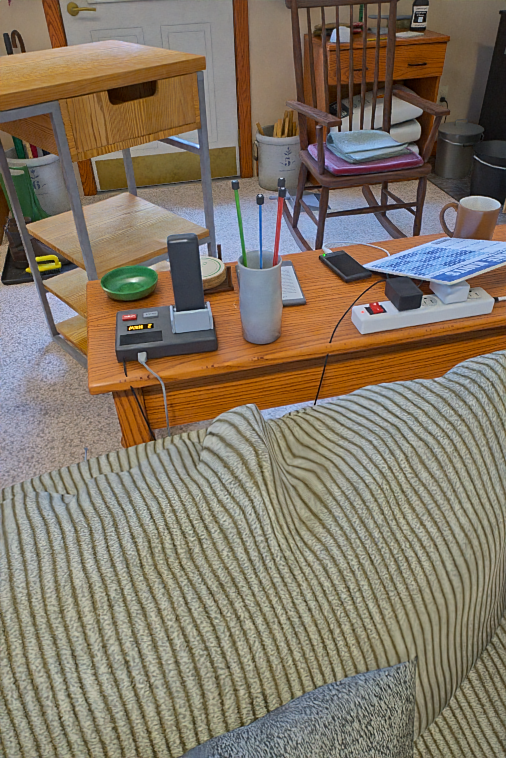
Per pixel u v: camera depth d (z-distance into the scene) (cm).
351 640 56.7
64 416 190.6
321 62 303.5
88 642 49.7
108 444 179.5
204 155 175.7
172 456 68.1
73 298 201.1
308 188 278.2
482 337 106.3
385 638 58.2
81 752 47.0
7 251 284.7
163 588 53.9
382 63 300.8
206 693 50.2
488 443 65.8
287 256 119.9
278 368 99.3
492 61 335.9
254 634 53.5
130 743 48.1
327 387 104.9
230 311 103.5
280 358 93.2
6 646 48.7
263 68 329.1
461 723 71.5
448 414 68.6
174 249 85.0
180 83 158.8
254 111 342.4
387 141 252.8
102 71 147.2
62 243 185.5
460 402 68.9
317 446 72.2
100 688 48.6
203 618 52.9
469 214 111.2
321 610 56.7
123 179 349.0
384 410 72.4
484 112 351.1
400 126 330.4
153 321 96.1
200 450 73.2
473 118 377.3
